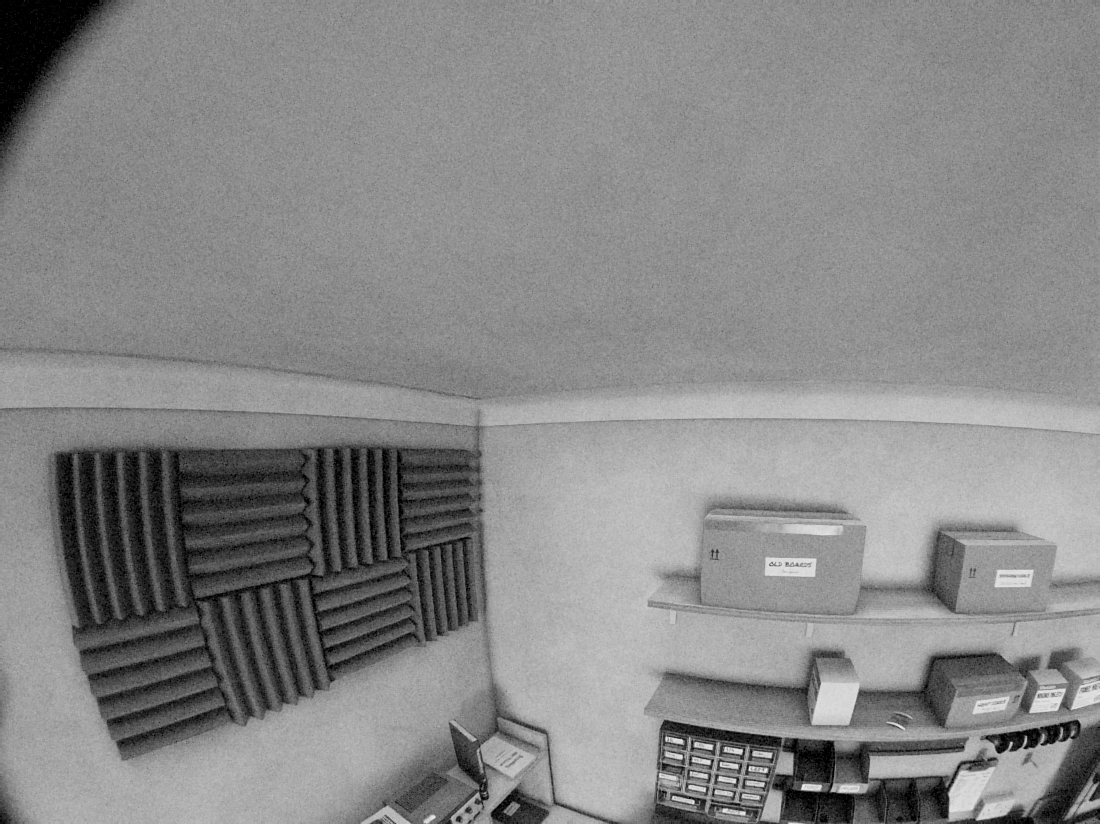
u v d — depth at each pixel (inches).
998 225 6.48
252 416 23.82
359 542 34.28
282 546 25.81
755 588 31.57
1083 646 22.01
